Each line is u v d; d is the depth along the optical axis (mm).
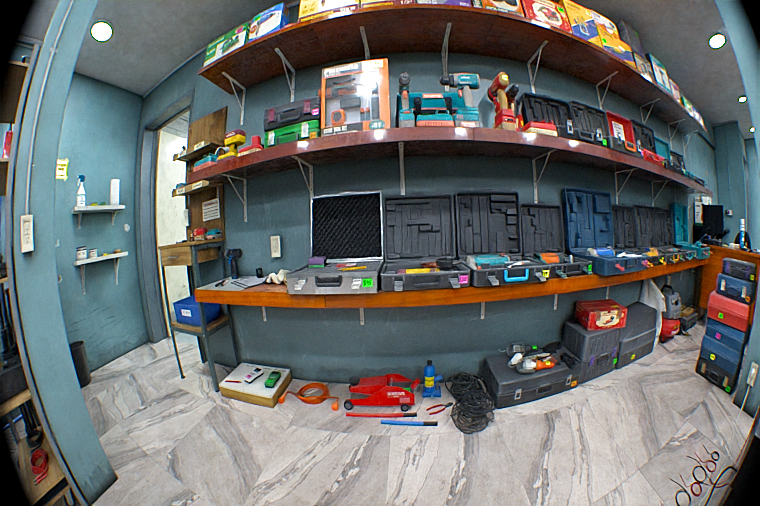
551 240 1337
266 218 1499
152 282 1794
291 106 1069
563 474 647
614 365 1113
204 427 970
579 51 947
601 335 1099
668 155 1114
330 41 1160
